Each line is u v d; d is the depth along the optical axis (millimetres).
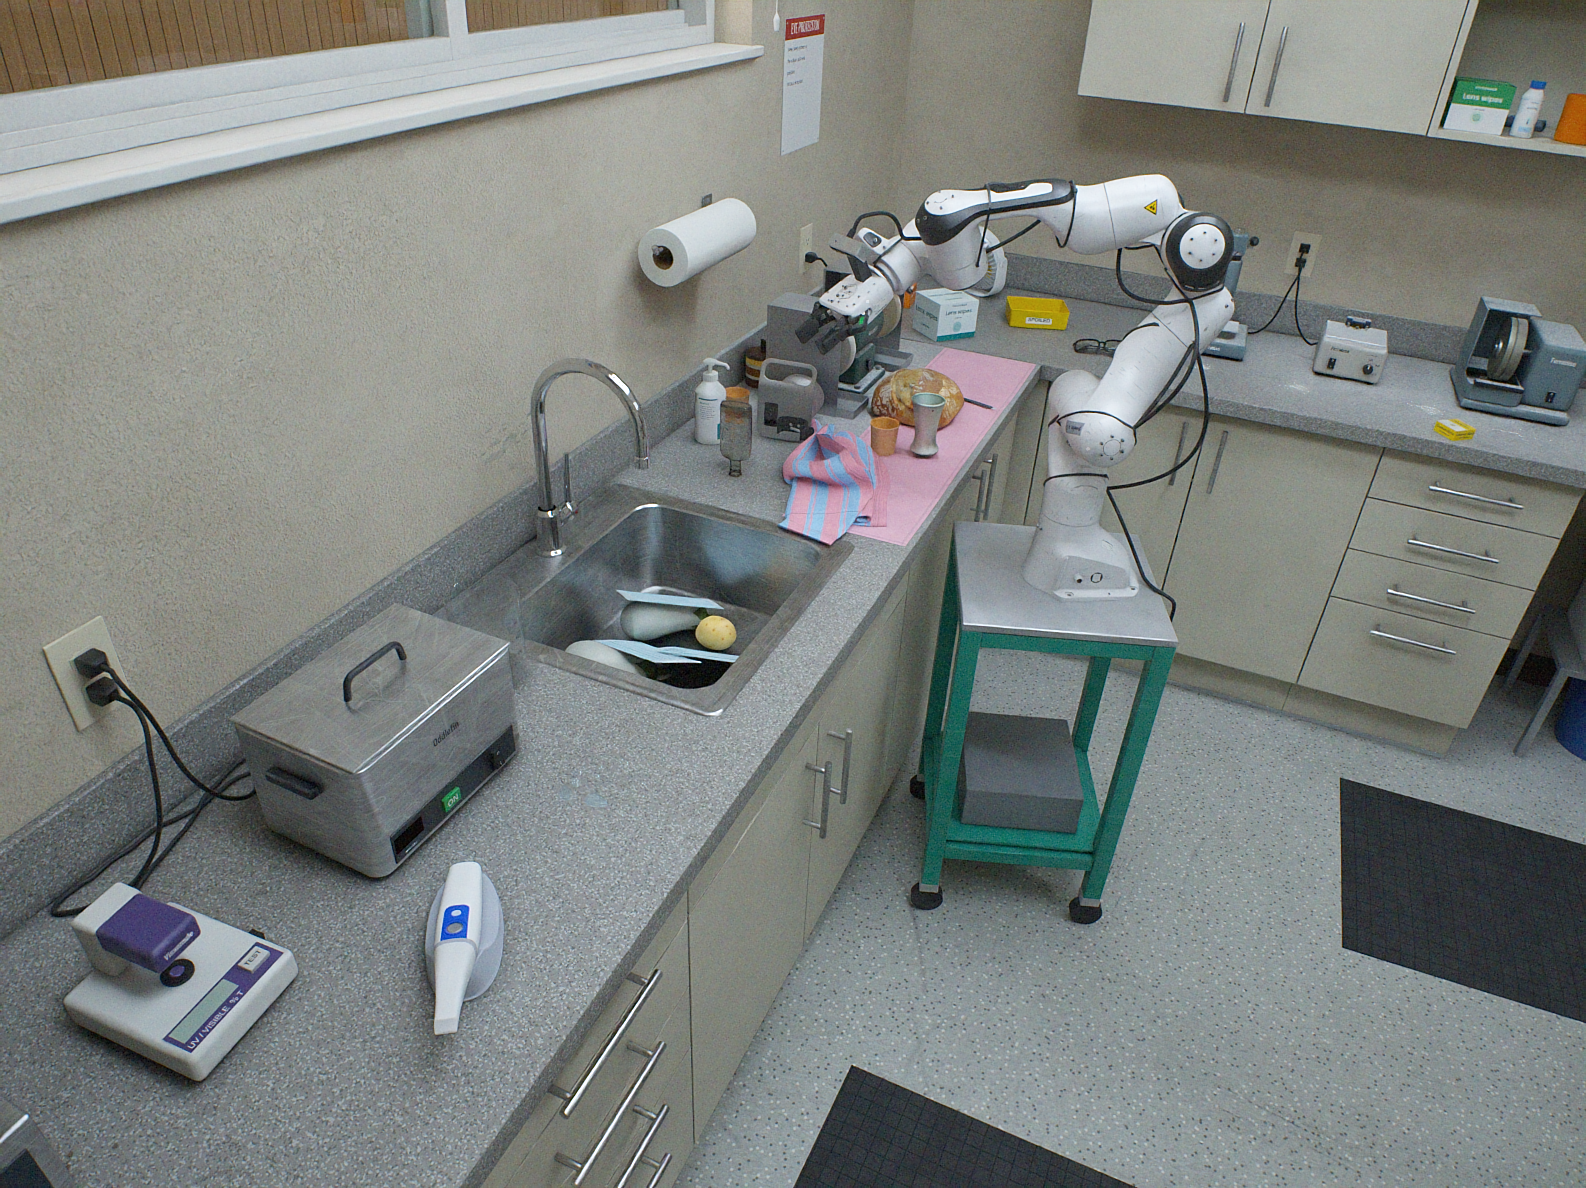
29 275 967
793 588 1910
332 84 1326
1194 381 2589
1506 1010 2144
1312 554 2632
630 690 1490
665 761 1373
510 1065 1004
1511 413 2463
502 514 1738
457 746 1236
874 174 2973
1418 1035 2091
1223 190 2826
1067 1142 1889
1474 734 2905
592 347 1887
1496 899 2385
